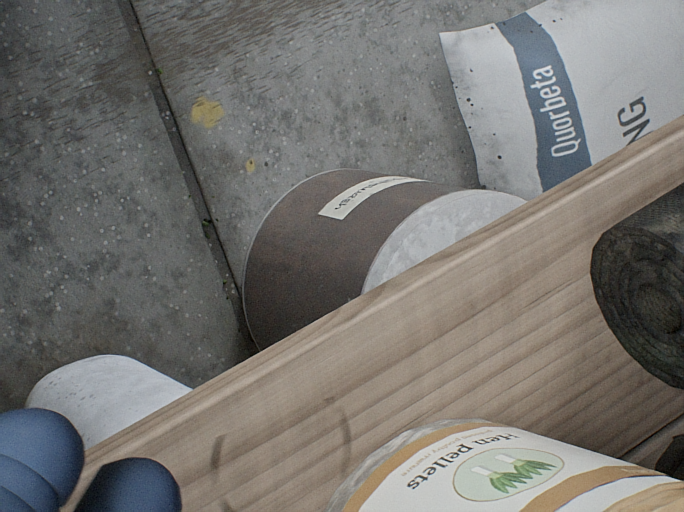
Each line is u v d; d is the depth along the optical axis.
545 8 1.036
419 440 0.602
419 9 1.017
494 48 1.016
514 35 1.020
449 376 0.627
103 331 0.925
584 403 0.672
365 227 0.877
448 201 0.852
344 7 0.984
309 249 0.909
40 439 0.157
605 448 0.684
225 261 0.967
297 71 0.972
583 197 0.653
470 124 1.033
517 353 0.646
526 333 0.647
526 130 1.028
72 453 0.159
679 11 1.072
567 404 0.666
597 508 0.506
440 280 0.616
